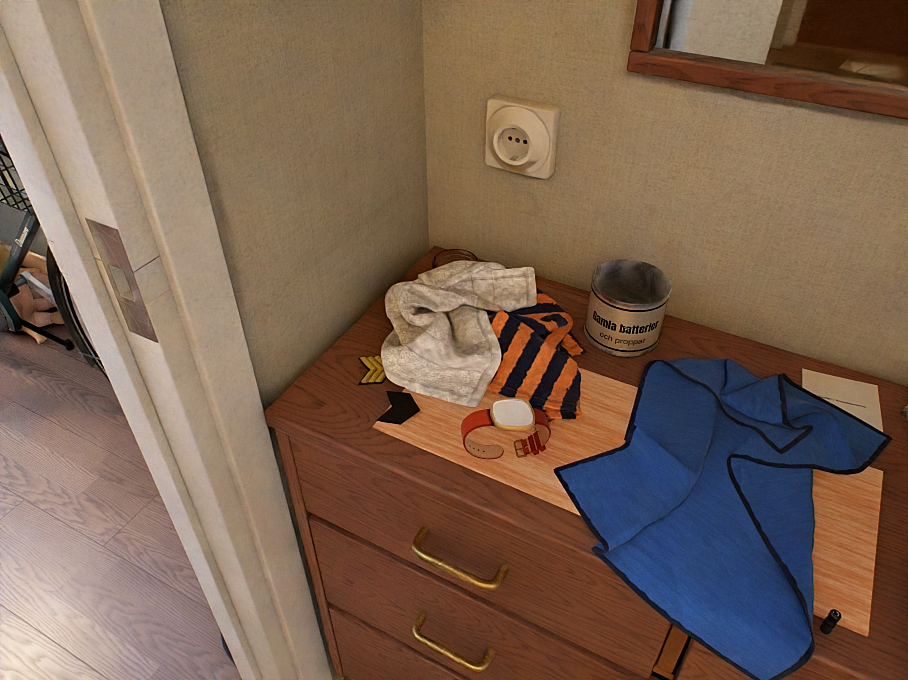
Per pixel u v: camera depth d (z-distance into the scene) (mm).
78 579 1461
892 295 726
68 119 470
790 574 567
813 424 700
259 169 638
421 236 970
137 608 1412
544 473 662
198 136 563
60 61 443
